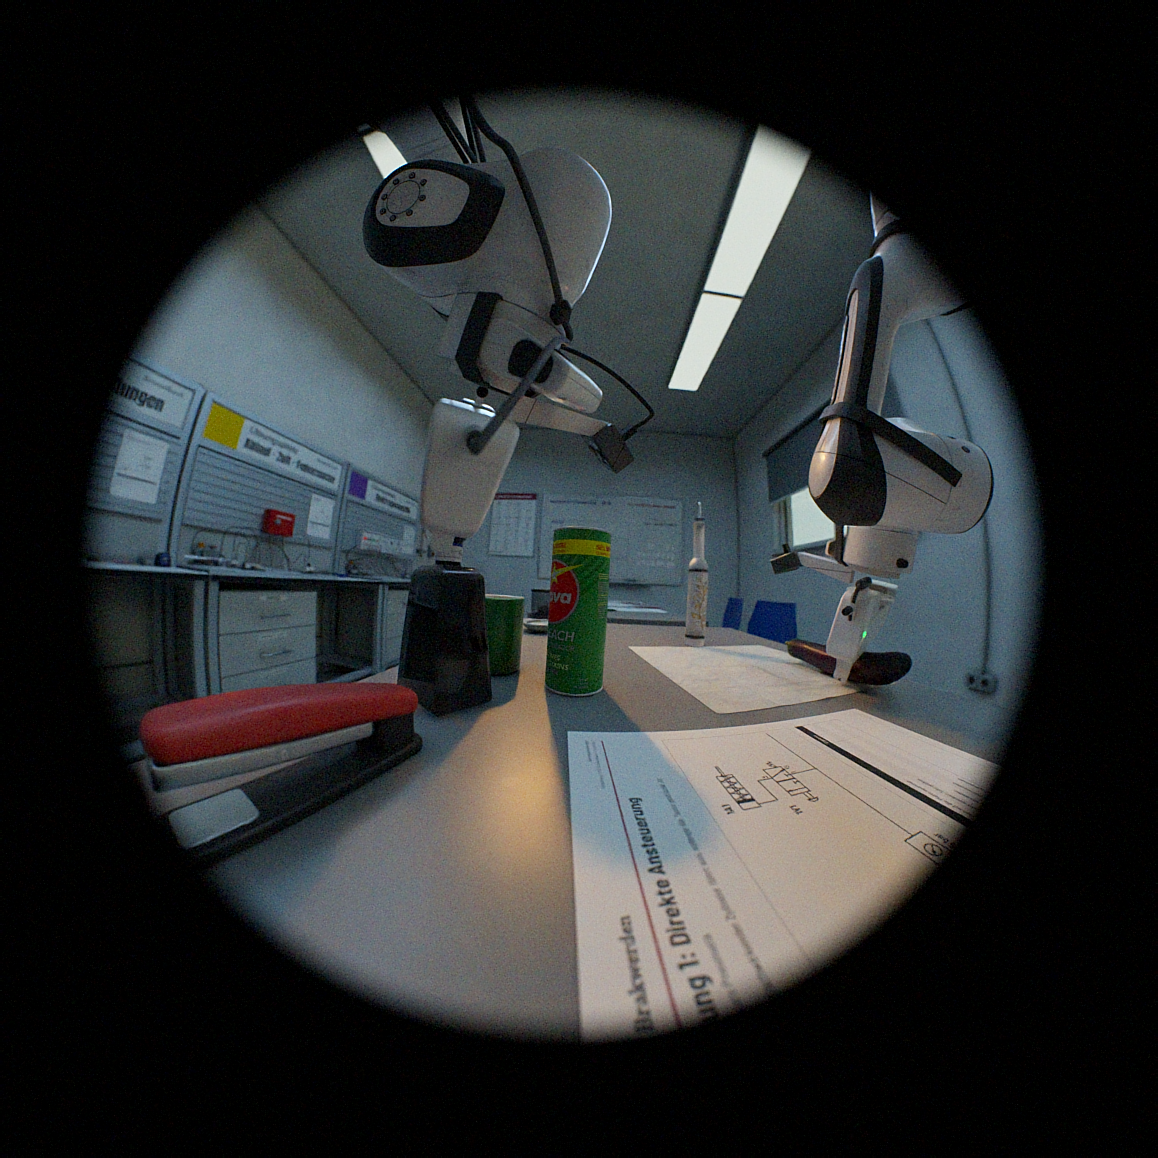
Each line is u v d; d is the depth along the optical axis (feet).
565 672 0.958
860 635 0.745
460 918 0.201
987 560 2.281
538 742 0.633
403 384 8.650
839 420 0.630
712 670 1.258
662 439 12.165
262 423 4.093
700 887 0.243
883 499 0.571
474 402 0.816
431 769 0.479
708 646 1.863
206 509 3.235
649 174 2.827
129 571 1.484
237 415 3.557
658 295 5.523
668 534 11.784
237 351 3.266
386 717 0.466
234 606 2.853
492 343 0.517
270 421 4.388
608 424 0.782
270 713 0.274
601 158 2.645
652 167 2.695
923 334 2.774
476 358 0.530
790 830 0.307
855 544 0.883
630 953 0.168
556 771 0.521
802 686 0.960
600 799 0.435
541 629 2.132
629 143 2.344
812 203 2.494
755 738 0.619
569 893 0.249
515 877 0.269
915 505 0.531
